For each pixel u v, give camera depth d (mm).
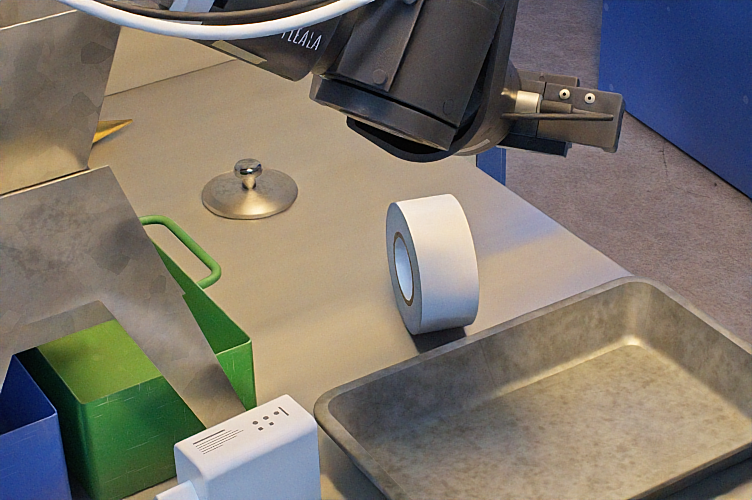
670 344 924
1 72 698
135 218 747
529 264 1022
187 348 800
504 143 749
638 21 2852
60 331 780
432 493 831
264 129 1194
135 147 1174
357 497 832
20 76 704
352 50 588
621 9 2893
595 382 910
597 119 712
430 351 883
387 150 673
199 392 818
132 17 545
